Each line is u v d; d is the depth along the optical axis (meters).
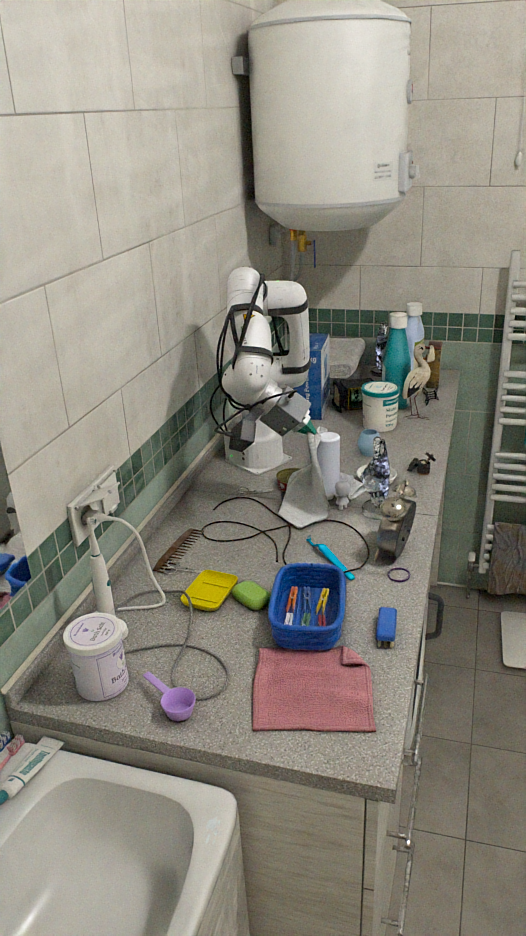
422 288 2.379
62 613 1.283
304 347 1.697
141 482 1.551
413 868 1.791
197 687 1.157
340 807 1.012
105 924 0.986
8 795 1.012
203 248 1.770
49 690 1.164
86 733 1.103
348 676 1.157
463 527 2.728
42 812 1.032
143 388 1.520
